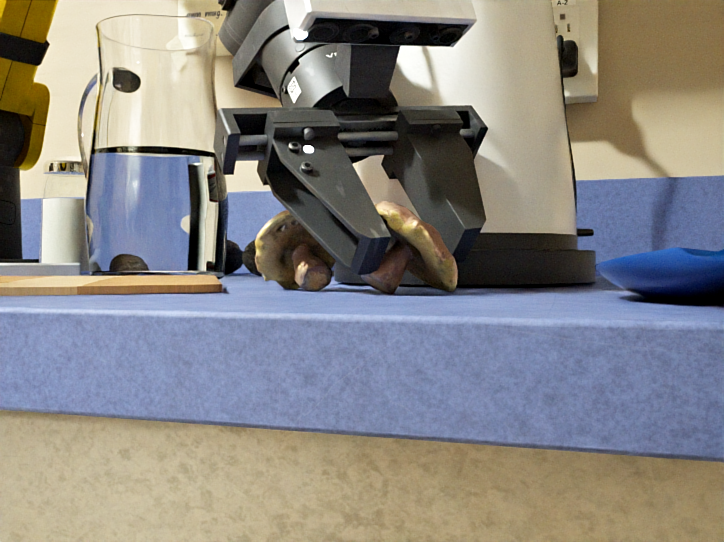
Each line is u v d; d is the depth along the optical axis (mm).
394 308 246
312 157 348
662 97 750
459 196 356
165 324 241
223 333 234
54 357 254
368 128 386
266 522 273
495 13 444
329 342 224
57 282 399
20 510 306
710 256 239
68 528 299
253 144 356
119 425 291
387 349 218
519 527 245
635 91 757
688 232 725
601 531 237
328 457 265
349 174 346
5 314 260
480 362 210
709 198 719
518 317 209
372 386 220
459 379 212
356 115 384
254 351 231
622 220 743
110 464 293
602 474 237
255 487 274
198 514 281
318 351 225
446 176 365
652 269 253
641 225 738
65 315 252
